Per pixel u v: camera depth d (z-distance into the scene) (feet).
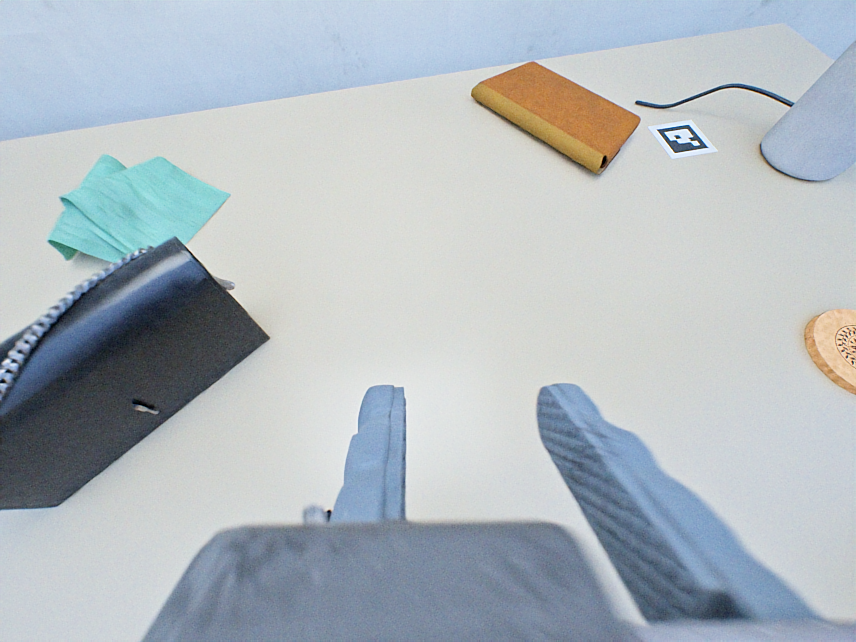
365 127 1.767
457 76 1.945
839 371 1.141
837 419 1.107
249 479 1.059
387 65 2.177
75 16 1.694
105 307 0.813
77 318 0.796
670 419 1.116
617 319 1.274
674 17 2.312
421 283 1.355
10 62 1.775
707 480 1.037
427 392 1.167
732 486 1.029
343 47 2.041
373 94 1.886
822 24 2.594
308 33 1.946
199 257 1.428
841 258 1.373
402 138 1.726
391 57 2.143
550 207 1.514
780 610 0.169
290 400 1.163
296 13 1.859
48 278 1.395
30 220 1.531
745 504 1.008
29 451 0.834
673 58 1.986
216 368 1.138
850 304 1.284
